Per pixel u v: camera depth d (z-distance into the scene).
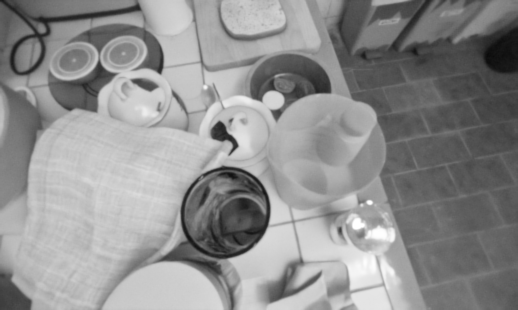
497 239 1.158
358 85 1.453
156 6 0.402
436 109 1.398
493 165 1.283
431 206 1.210
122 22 0.464
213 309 0.181
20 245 0.248
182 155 0.253
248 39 0.419
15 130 0.205
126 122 0.285
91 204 0.229
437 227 1.176
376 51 1.483
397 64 1.506
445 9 1.238
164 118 0.302
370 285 0.312
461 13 1.290
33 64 0.430
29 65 0.430
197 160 0.262
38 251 0.237
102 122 0.250
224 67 0.418
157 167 0.235
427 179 1.257
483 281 1.097
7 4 0.382
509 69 1.424
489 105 1.407
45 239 0.240
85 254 0.233
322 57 0.436
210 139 0.267
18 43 0.440
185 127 0.342
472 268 1.115
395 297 0.307
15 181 0.209
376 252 0.251
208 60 0.409
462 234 1.166
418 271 1.110
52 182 0.227
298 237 0.332
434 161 1.290
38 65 0.425
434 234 1.165
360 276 0.315
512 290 1.085
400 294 0.308
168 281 0.187
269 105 0.384
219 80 0.419
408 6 1.207
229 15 0.427
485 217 1.192
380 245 0.264
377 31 1.339
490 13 1.337
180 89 0.413
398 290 0.310
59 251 0.235
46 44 0.445
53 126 0.228
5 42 0.451
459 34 1.488
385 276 0.315
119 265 0.232
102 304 0.227
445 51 1.541
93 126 0.241
